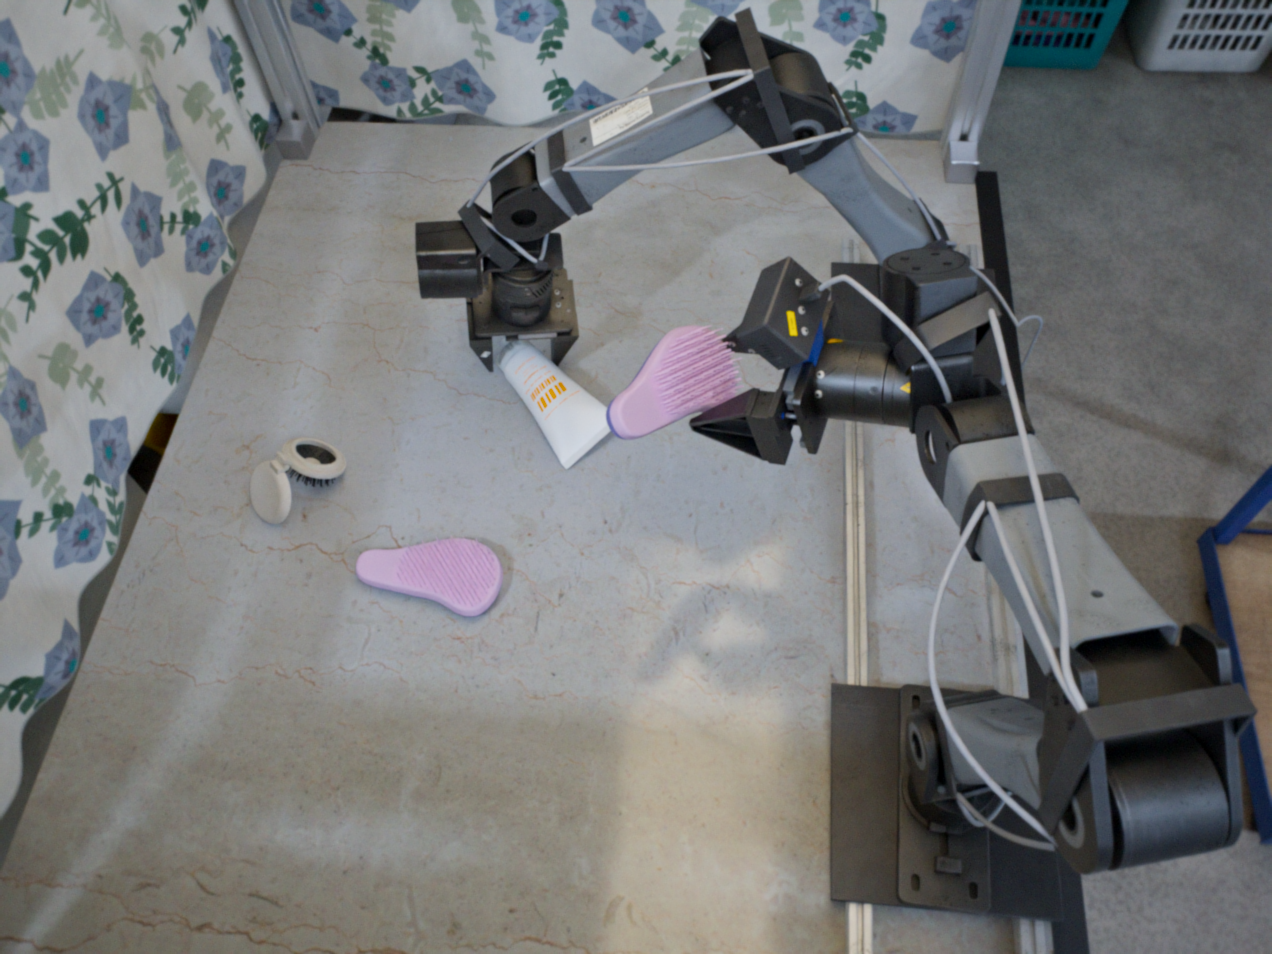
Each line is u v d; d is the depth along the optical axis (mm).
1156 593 1844
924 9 1221
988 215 1296
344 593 1057
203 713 996
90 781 966
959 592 1025
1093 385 2087
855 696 947
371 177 1382
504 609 1039
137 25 1108
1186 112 2498
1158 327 2157
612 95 1392
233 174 1323
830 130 863
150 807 950
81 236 1014
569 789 941
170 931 892
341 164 1398
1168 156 2422
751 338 743
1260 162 2398
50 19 956
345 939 883
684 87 845
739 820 920
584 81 1387
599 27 1307
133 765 972
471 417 1166
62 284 1005
